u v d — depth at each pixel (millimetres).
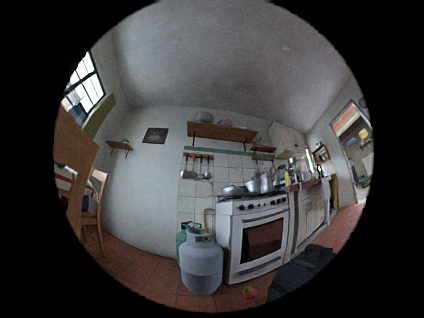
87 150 99
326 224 496
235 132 1398
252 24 408
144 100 1560
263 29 435
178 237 642
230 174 1316
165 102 1700
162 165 1221
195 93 1589
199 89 1520
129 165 1106
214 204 1102
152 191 1037
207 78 1334
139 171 1110
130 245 542
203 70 1202
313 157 1741
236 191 915
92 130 633
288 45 517
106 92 733
